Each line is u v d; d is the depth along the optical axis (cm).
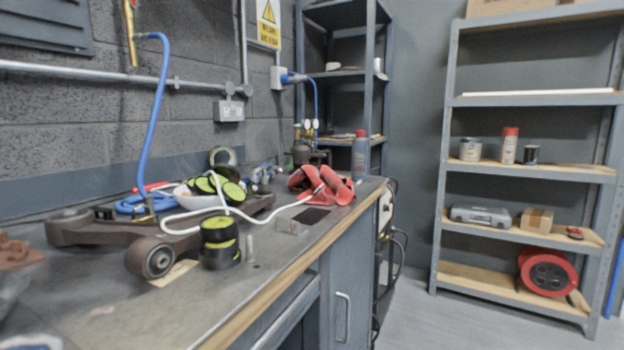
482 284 167.7
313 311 67.1
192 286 39.3
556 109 154.9
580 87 148.8
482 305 167.0
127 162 88.4
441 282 171.9
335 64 190.6
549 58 152.7
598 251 134.4
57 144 74.2
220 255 42.4
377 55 195.1
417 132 191.1
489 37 163.7
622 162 125.2
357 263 90.1
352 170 99.0
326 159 227.1
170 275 41.9
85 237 47.7
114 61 84.5
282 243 52.2
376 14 169.0
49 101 72.0
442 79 178.7
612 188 149.5
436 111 183.4
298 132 148.9
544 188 163.3
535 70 156.4
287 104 169.6
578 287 162.5
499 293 159.3
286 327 52.4
